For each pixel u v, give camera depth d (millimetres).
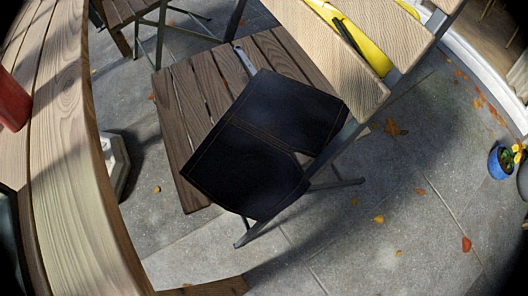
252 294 749
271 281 767
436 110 1031
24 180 165
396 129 992
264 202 460
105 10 812
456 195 838
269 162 453
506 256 662
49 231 142
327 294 734
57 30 293
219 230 857
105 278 128
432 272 715
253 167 450
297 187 448
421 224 808
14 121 182
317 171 407
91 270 130
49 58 253
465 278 672
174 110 525
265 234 843
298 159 459
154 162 990
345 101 313
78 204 153
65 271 128
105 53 1376
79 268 130
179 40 1335
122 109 1134
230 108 514
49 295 118
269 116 499
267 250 817
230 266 797
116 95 1183
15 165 174
